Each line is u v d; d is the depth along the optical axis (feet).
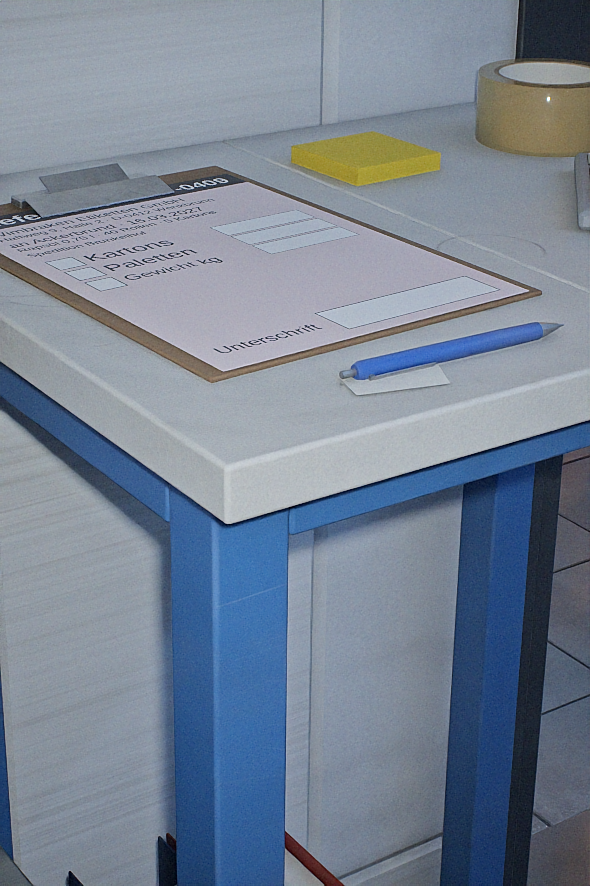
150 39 4.034
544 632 5.612
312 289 3.184
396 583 5.142
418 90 4.533
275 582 2.858
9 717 4.507
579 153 3.972
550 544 5.474
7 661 4.436
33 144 3.959
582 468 10.285
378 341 2.982
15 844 4.677
